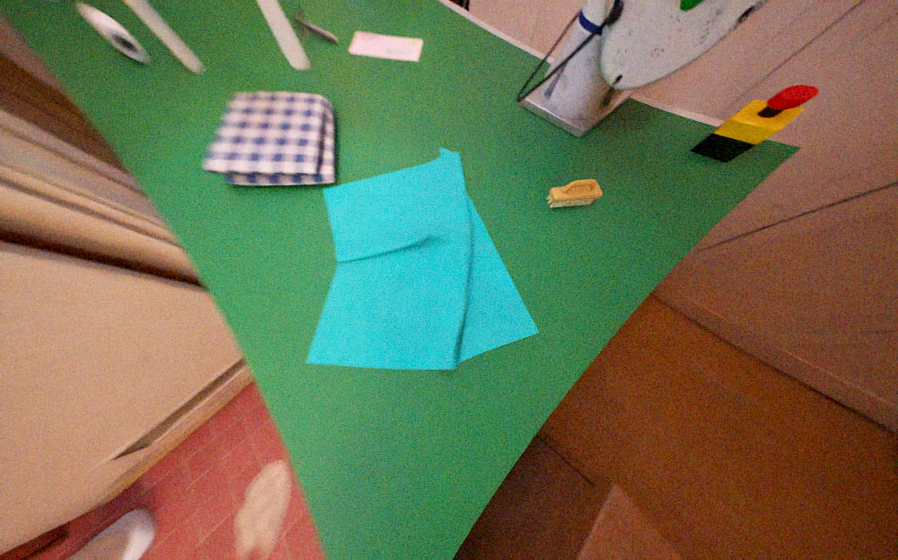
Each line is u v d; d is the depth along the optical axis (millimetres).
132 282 512
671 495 875
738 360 1061
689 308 1093
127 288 513
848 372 917
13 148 407
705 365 1050
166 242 529
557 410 968
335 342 328
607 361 1050
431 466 269
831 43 584
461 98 588
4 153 389
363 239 404
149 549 848
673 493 877
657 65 316
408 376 309
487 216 428
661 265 379
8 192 397
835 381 957
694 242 397
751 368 1049
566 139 516
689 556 824
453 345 302
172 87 576
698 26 290
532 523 309
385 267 381
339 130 536
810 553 849
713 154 470
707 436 946
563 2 791
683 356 1063
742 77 652
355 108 571
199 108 552
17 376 509
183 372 736
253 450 928
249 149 429
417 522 251
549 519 296
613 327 336
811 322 873
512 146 511
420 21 741
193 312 635
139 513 872
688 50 305
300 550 820
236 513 863
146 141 502
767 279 857
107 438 716
